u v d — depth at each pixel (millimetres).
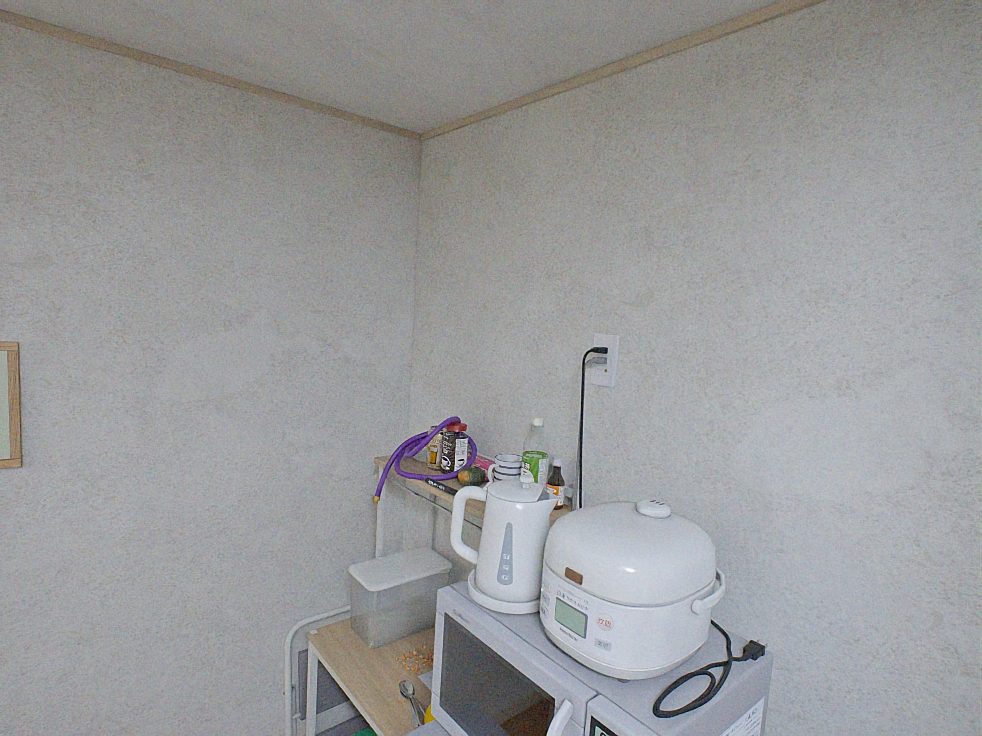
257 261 1592
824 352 945
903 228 857
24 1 1148
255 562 1694
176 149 1432
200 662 1626
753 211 1032
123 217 1378
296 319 1684
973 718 805
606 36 1139
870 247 891
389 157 1813
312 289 1704
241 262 1565
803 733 984
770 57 1003
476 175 1659
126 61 1344
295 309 1678
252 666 1728
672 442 1172
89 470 1397
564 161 1389
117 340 1401
